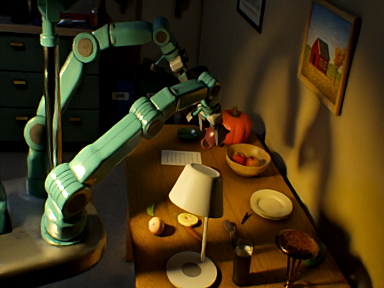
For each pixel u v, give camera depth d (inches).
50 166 65.14
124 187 145.36
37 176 69.97
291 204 84.56
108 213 133.55
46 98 61.73
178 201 61.72
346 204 74.61
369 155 68.57
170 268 68.49
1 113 148.84
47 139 63.89
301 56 88.29
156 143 101.87
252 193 88.85
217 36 151.47
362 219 70.35
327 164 80.44
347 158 74.28
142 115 60.49
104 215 132.61
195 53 177.67
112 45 69.98
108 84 157.97
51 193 58.46
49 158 64.78
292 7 94.78
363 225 70.11
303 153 89.45
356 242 71.96
